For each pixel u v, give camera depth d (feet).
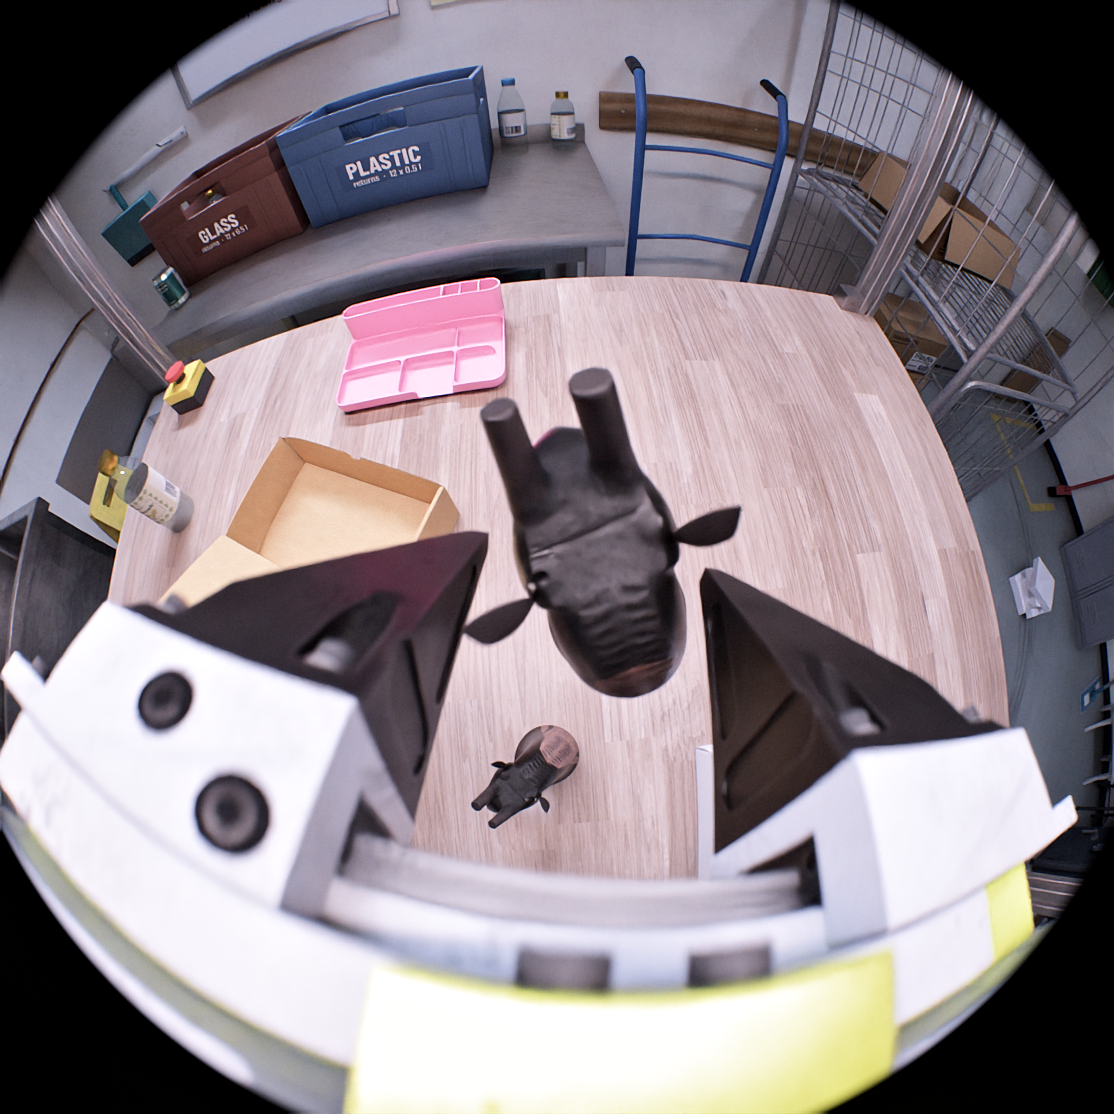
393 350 1.741
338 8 0.876
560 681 1.285
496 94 2.103
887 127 1.748
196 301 2.109
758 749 0.188
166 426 1.777
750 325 1.775
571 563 0.309
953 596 1.294
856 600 1.320
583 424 0.265
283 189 1.819
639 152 2.272
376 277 2.120
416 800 0.194
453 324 1.734
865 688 0.166
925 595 1.306
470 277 3.751
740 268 4.002
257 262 2.165
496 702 1.269
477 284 1.606
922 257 3.178
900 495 1.453
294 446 1.470
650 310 1.806
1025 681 3.450
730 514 0.236
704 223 3.470
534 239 1.945
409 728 0.184
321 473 1.564
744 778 0.193
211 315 1.982
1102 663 3.136
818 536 1.407
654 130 2.443
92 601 2.217
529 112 2.312
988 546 4.181
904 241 1.309
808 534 1.411
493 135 2.464
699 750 1.153
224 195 2.146
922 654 1.231
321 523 1.487
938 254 1.770
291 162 1.633
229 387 1.813
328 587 0.190
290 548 1.460
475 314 1.706
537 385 1.660
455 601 0.241
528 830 1.130
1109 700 2.721
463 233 1.981
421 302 1.594
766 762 0.177
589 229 1.942
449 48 1.583
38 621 1.534
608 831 1.121
